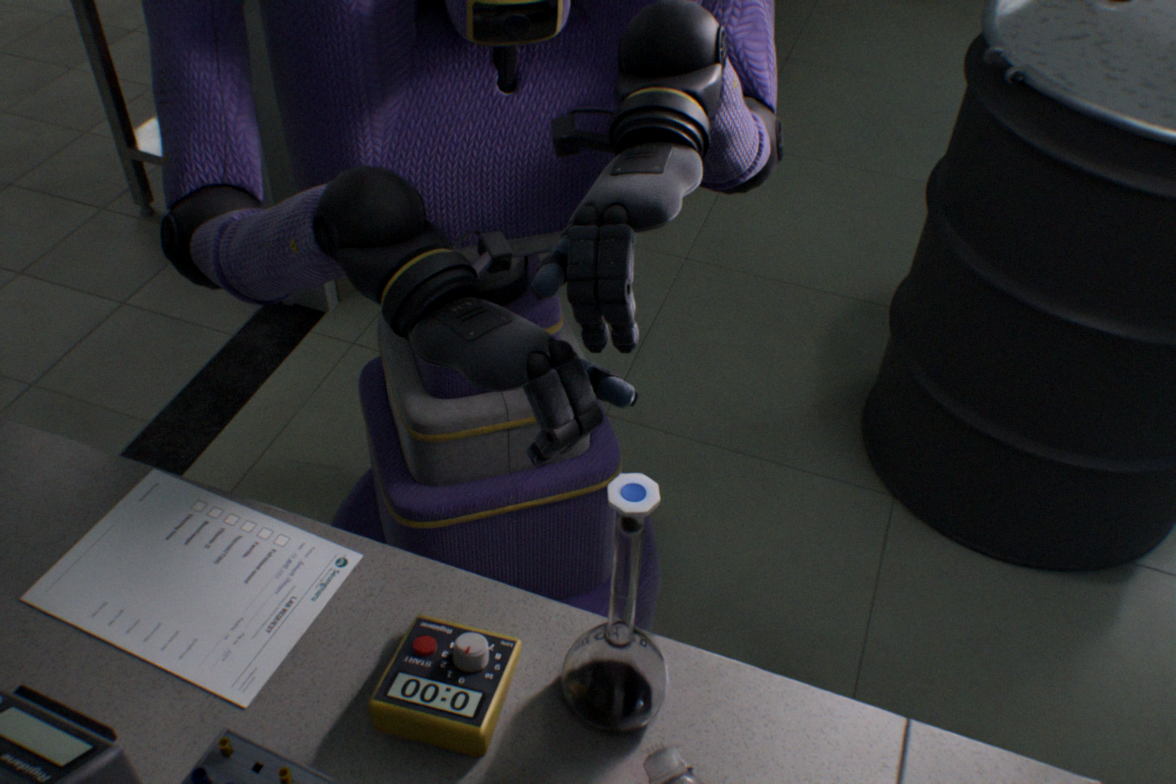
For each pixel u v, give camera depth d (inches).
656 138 25.88
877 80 129.53
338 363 89.18
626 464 81.31
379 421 58.79
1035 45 61.46
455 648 28.10
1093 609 72.25
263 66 78.43
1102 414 64.43
